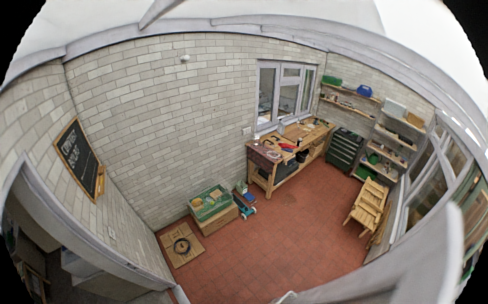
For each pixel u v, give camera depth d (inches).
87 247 21.07
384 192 75.54
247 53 62.08
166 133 58.30
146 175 60.48
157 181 65.78
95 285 27.97
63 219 15.00
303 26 23.23
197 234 80.66
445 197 22.78
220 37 50.48
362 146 105.00
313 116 132.53
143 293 49.04
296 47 78.06
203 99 61.62
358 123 106.89
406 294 3.36
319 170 124.82
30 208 9.11
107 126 40.68
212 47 51.17
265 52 67.53
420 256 4.54
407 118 66.30
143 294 49.06
